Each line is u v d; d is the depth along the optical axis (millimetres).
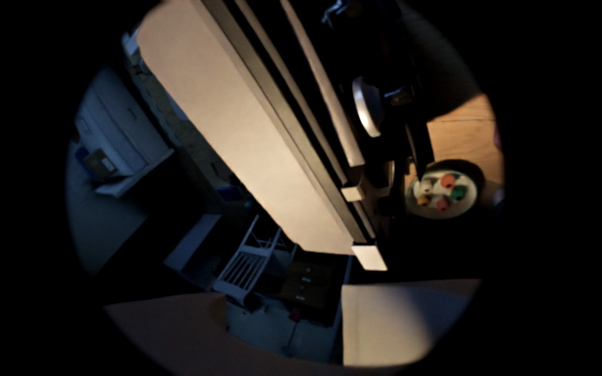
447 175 323
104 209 2138
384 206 186
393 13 135
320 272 1562
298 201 181
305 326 1704
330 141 125
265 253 1831
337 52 144
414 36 225
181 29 109
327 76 102
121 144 1572
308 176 145
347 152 125
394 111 173
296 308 1524
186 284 4199
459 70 224
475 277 1010
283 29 96
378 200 190
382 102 106
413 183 346
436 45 219
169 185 2667
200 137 537
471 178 318
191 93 145
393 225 1521
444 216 371
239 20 87
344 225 167
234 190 632
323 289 1447
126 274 2184
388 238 197
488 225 1143
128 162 1630
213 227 2472
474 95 234
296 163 149
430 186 340
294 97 108
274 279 2126
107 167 1647
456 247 1215
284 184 173
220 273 1877
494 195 308
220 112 146
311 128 117
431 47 224
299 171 154
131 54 402
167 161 2235
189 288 4085
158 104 511
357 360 59
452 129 282
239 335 1817
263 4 95
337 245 206
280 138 139
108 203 2182
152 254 2505
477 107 243
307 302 1400
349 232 164
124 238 2338
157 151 1856
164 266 2656
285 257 2375
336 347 1022
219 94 134
